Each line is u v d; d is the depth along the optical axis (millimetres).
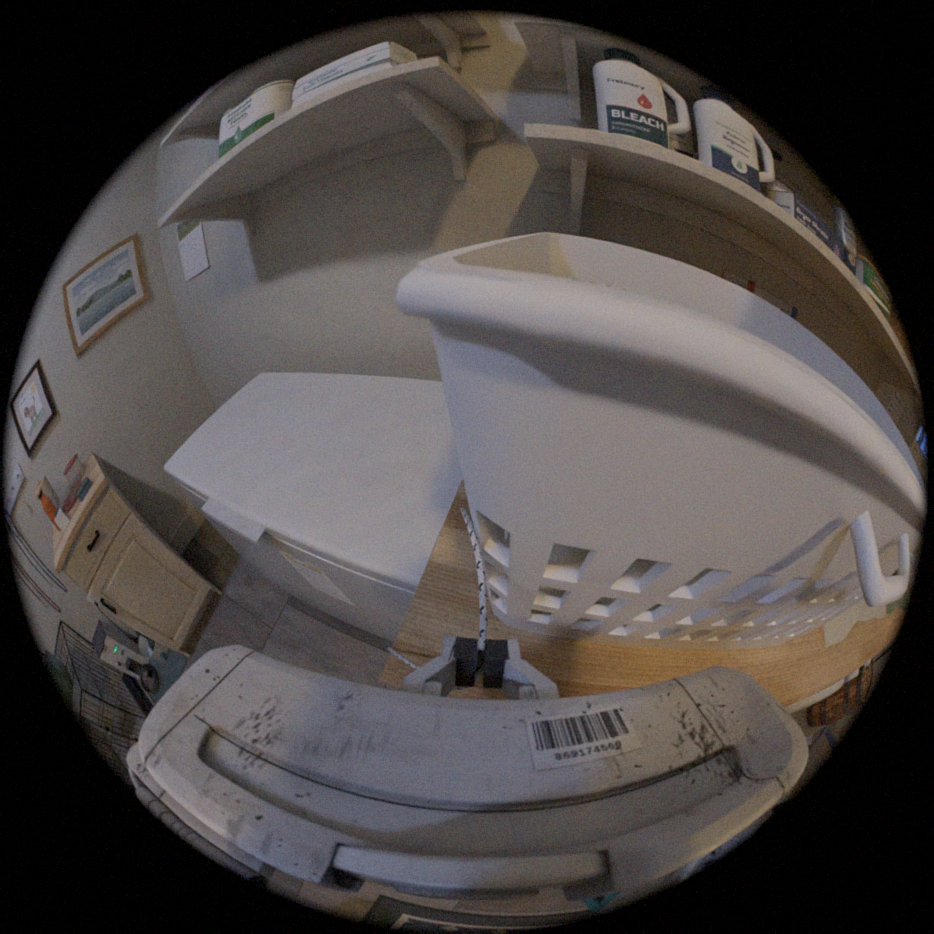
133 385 853
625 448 63
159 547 794
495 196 507
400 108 249
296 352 1018
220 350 1116
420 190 526
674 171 206
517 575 138
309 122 212
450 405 91
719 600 108
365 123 291
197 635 986
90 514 446
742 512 63
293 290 817
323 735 52
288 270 760
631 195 393
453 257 68
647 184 339
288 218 612
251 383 908
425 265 57
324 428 677
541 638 224
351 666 1010
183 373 1179
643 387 51
